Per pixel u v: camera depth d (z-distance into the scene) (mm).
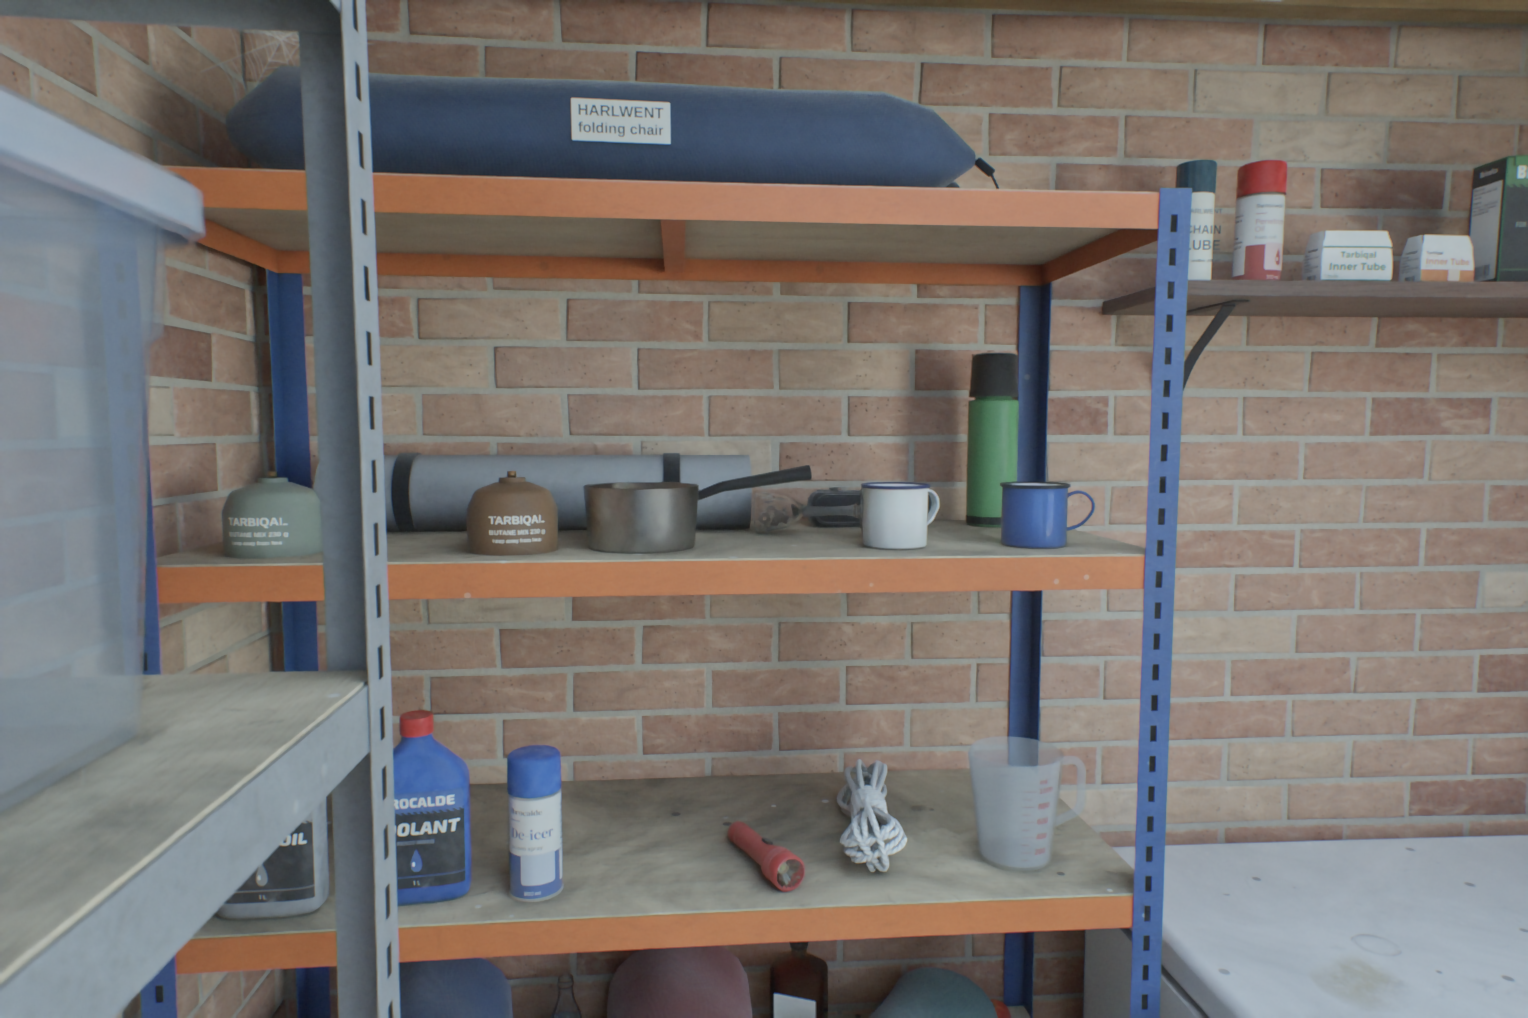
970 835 1355
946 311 1555
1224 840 1687
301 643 1506
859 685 1599
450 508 1353
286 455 1478
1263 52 1566
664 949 1499
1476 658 1698
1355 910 1352
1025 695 1621
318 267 580
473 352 1495
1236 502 1633
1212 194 1366
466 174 1097
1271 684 1666
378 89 1057
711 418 1536
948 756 1623
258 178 1023
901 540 1181
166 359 1202
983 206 1095
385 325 1478
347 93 539
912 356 1560
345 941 618
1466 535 1671
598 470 1375
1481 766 1713
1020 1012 1648
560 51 1465
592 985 1603
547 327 1501
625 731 1570
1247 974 1192
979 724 1624
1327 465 1638
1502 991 1165
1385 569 1668
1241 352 1606
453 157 1079
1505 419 1660
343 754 530
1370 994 1154
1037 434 1582
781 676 1587
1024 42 1527
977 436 1456
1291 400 1621
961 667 1612
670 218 1065
